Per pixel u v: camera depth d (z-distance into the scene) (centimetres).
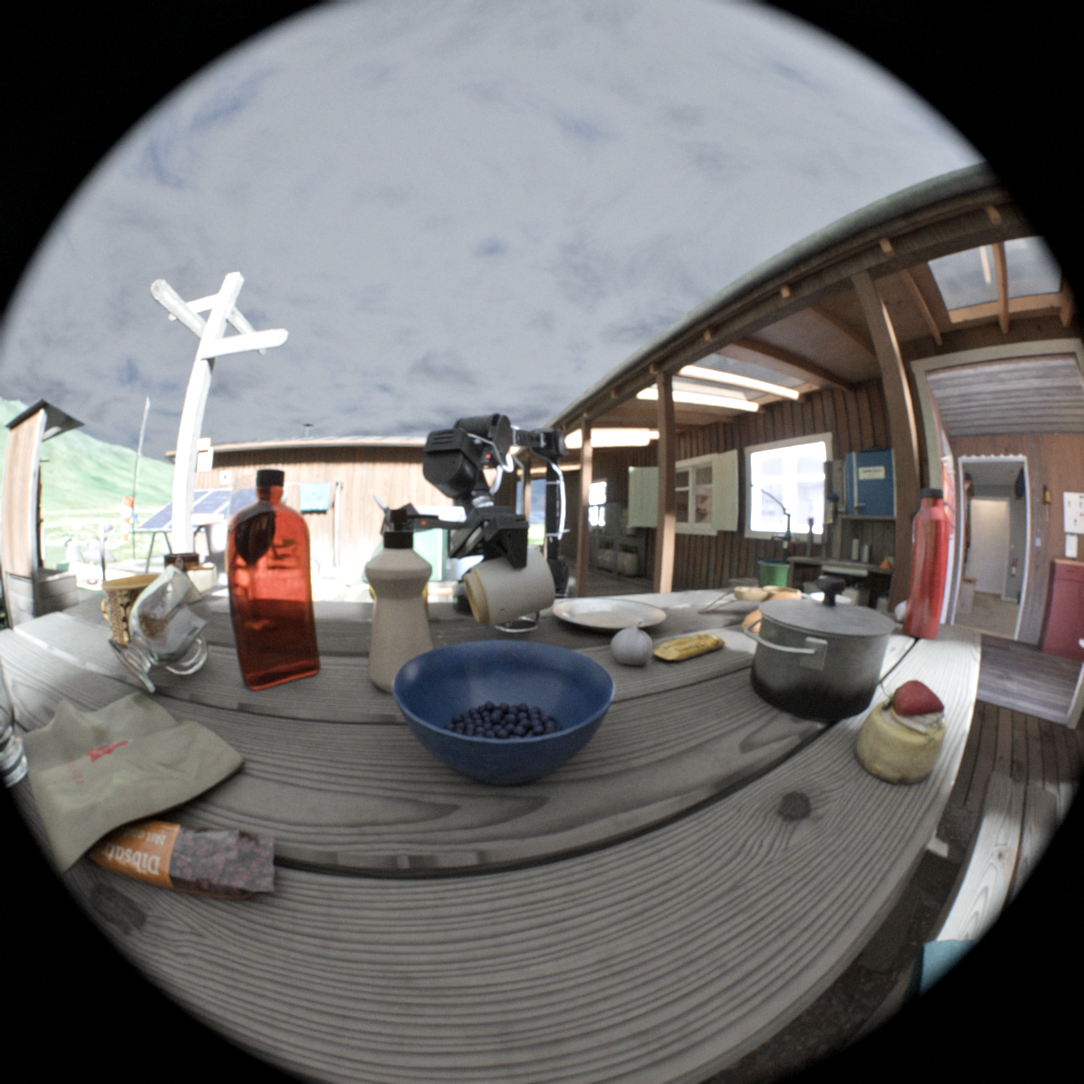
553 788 17.7
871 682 19.2
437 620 54.1
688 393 320.3
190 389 102.6
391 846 11.5
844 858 7.3
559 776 18.9
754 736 21.3
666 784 17.5
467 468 40.2
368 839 11.6
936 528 30.9
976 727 51.1
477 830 13.8
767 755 18.6
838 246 62.8
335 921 6.0
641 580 573.7
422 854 11.5
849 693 19.6
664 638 47.8
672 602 72.5
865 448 219.4
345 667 32.1
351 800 14.1
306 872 8.3
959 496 180.6
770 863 9.2
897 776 10.3
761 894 7.5
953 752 9.0
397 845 11.7
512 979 5.1
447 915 8.1
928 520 32.3
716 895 8.4
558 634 49.8
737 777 17.2
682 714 26.3
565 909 8.9
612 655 41.4
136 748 7.6
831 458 258.4
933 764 8.8
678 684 33.1
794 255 80.1
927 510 33.0
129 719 10.0
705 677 34.3
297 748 17.3
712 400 305.7
